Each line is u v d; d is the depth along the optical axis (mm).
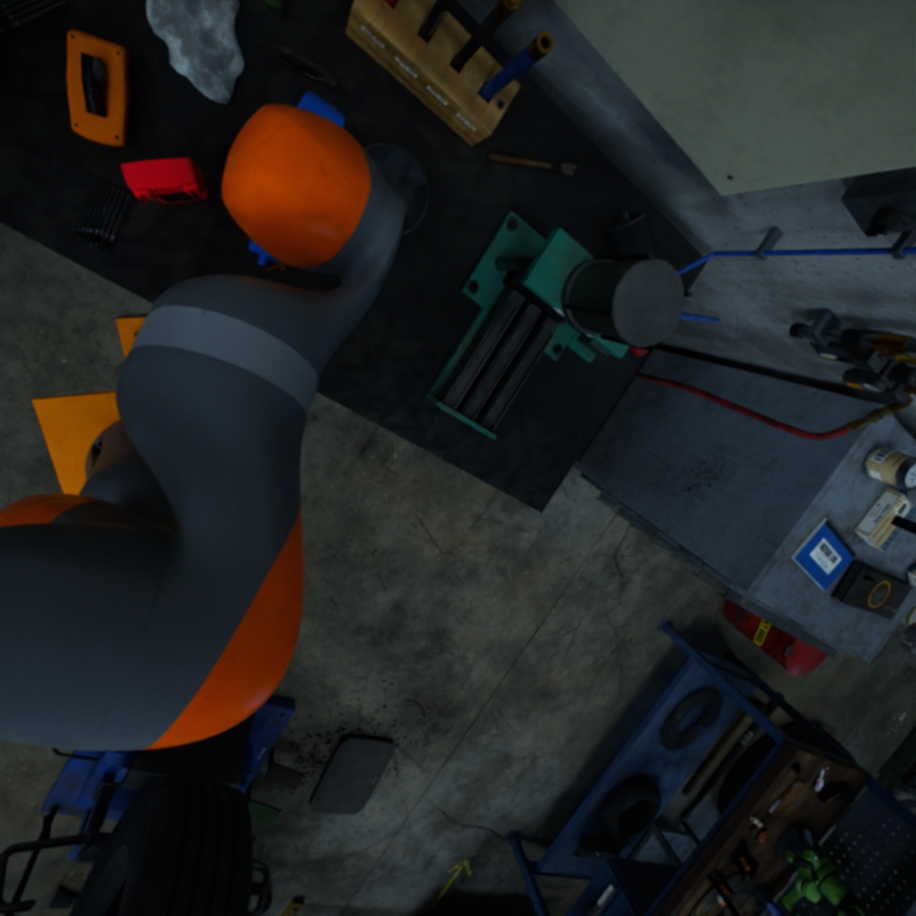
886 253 775
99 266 818
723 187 886
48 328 1518
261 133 396
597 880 2492
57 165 762
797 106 649
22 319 1492
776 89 644
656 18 652
